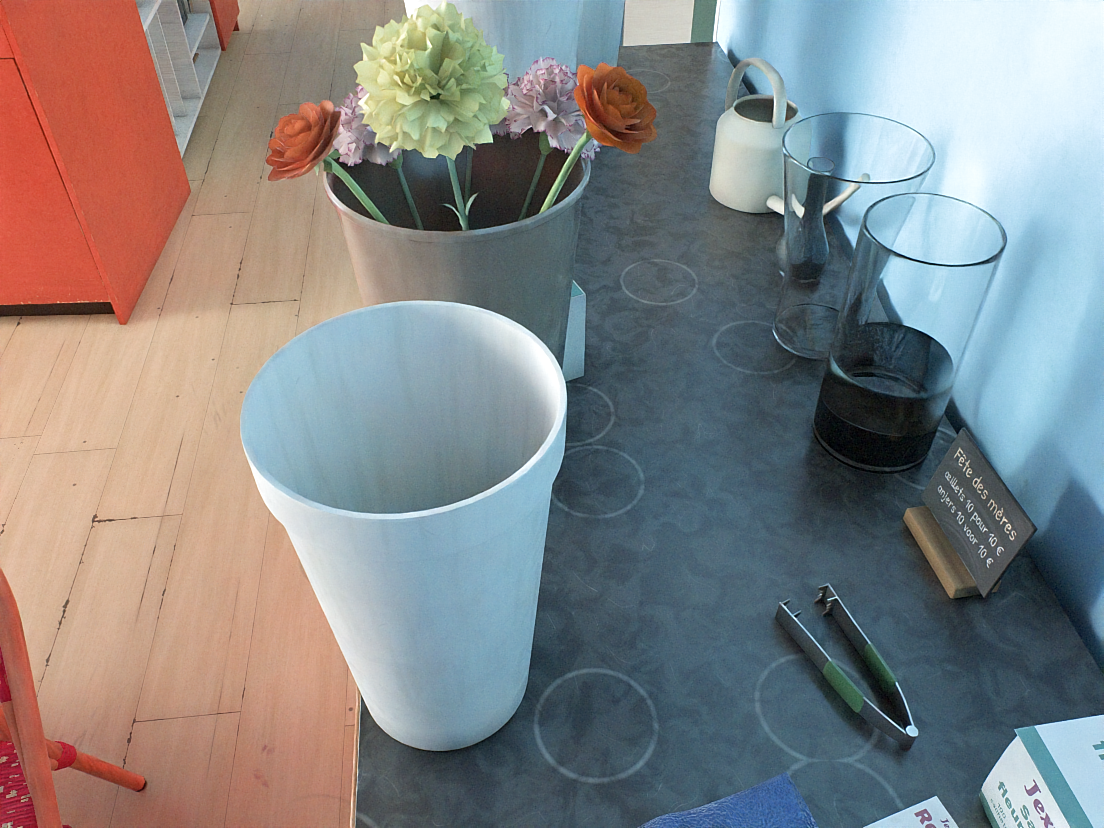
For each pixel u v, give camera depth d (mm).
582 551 879
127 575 1981
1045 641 804
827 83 1311
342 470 693
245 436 550
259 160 3299
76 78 2360
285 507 527
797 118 1264
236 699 1767
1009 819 663
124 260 2613
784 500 923
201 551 2026
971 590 830
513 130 729
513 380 651
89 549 2033
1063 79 803
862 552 875
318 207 3065
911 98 1073
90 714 1747
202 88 3518
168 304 2682
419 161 840
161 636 1870
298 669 1813
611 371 1067
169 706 1758
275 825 1594
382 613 582
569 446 980
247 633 1874
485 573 572
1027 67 852
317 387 644
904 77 1086
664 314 1145
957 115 978
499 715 727
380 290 741
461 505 510
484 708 701
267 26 4205
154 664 1824
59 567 1998
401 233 676
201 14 3689
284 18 4274
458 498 750
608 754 732
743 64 1299
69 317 2641
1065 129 806
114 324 2616
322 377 644
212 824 1596
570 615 827
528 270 722
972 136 952
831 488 934
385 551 522
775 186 1285
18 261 2467
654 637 810
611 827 691
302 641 1859
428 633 599
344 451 688
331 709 1751
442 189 864
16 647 1111
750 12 1620
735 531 895
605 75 609
